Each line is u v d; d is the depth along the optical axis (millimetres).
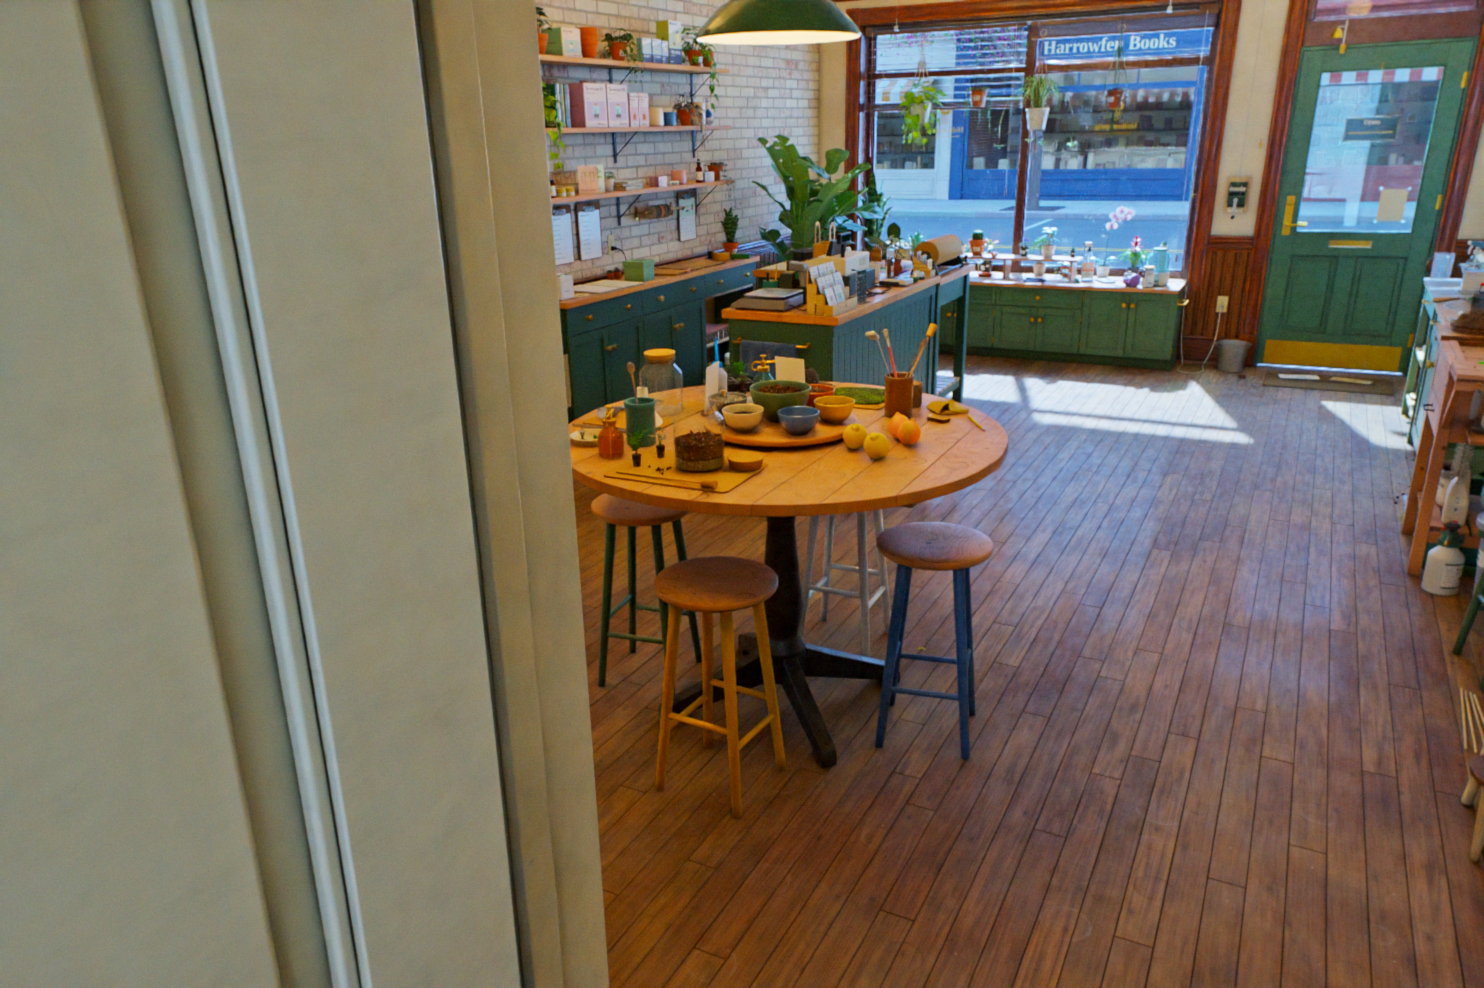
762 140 7597
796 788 2990
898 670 3344
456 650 605
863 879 2629
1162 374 7711
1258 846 2733
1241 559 4482
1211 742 3182
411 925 605
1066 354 8143
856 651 3756
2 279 381
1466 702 3372
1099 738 3209
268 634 509
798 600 3283
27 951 424
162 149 432
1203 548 4602
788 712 3375
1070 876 2631
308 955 562
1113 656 3694
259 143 452
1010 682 3533
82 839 436
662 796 2966
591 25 6014
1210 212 7691
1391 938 2433
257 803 518
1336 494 5222
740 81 7576
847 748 3176
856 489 2625
